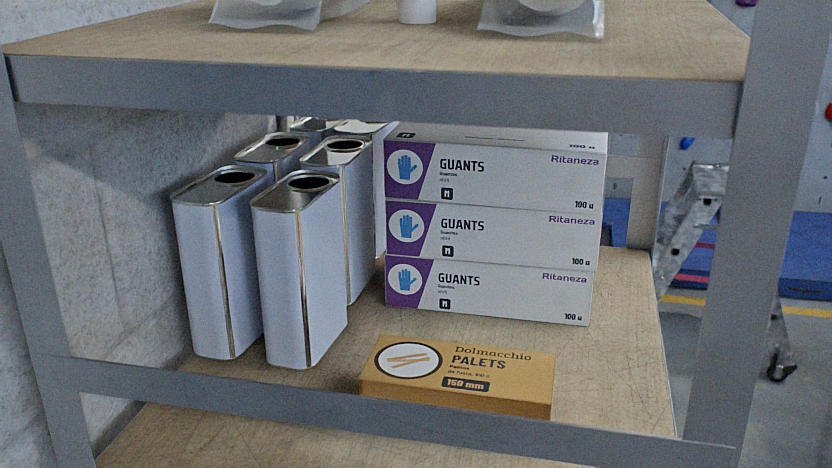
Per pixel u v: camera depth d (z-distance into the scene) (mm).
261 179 770
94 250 650
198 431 665
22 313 535
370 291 906
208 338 760
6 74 459
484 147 770
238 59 434
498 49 458
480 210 798
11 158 483
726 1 4135
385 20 583
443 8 651
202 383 522
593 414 682
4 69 457
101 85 451
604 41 483
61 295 613
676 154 4528
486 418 478
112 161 665
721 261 403
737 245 397
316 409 507
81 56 449
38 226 500
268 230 694
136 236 712
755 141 374
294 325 729
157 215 745
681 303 3612
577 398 705
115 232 679
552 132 811
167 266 772
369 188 892
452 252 825
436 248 827
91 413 665
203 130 823
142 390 537
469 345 701
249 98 432
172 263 781
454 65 412
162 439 655
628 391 714
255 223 698
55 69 454
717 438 446
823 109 4241
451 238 819
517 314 838
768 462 2573
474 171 783
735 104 373
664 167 933
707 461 454
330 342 789
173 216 775
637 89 381
